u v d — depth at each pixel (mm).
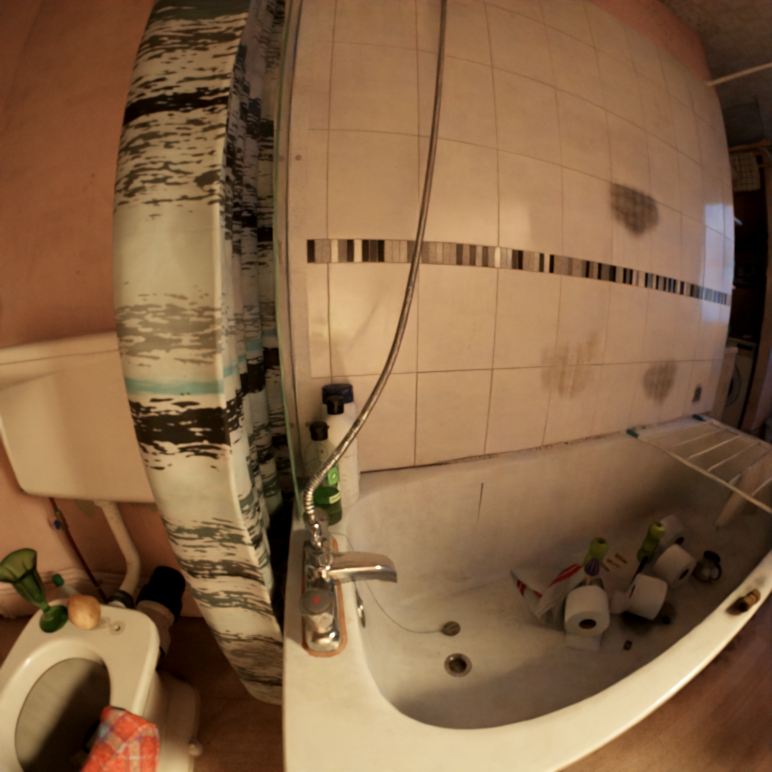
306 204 618
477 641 697
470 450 866
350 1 475
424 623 764
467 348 783
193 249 285
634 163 737
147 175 246
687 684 483
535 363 838
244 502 412
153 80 213
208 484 327
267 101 523
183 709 484
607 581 824
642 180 758
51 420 443
